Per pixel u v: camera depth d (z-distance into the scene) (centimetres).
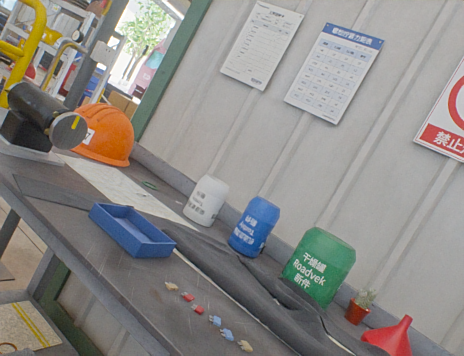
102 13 169.8
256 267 90.5
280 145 132.8
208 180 106.7
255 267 85.0
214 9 155.7
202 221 107.0
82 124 83.7
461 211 104.9
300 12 135.7
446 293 103.5
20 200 66.0
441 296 103.9
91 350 154.7
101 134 115.6
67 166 94.6
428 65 114.7
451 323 101.9
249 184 135.9
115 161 121.6
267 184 131.1
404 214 111.3
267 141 135.3
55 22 420.4
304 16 136.4
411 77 115.0
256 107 139.5
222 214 124.8
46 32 376.3
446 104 109.1
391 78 119.1
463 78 108.2
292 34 135.4
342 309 101.9
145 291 56.6
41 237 68.0
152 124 161.3
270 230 102.1
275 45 137.9
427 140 109.9
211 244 92.8
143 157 144.2
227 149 141.2
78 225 66.0
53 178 81.4
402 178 113.1
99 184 94.0
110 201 86.6
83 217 70.3
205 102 150.4
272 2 143.5
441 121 109.0
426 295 105.6
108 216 69.5
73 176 89.7
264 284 81.5
